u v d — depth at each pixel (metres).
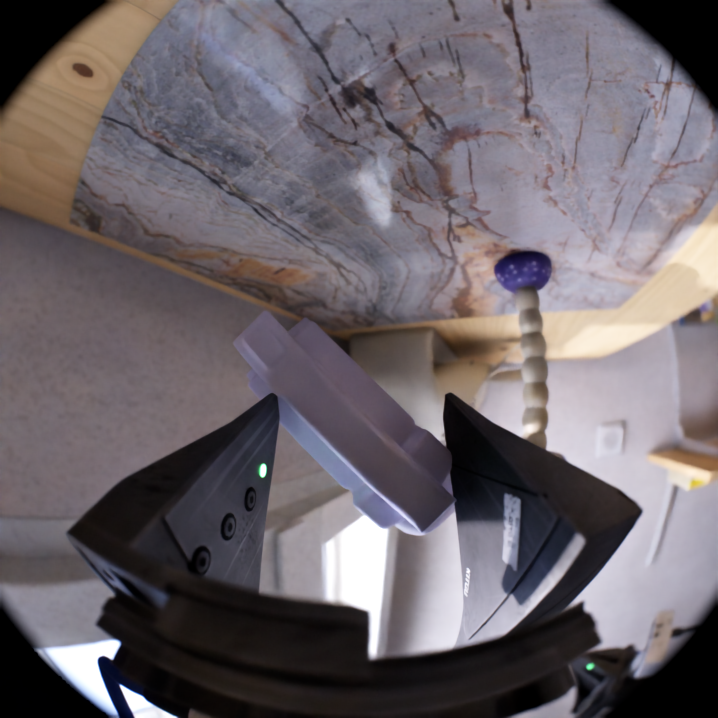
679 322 0.363
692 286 0.101
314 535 0.297
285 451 0.332
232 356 0.270
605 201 0.075
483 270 0.168
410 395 0.340
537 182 0.081
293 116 0.064
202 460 0.054
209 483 0.052
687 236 0.060
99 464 0.131
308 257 0.166
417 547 0.650
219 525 0.053
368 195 0.107
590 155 0.055
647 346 0.425
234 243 0.144
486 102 0.051
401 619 0.604
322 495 0.359
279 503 0.305
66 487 0.099
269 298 0.239
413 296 0.226
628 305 0.179
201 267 0.171
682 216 0.051
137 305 0.174
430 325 0.320
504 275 0.149
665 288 0.125
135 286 0.171
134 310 0.172
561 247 0.122
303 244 0.150
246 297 0.243
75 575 0.063
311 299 0.242
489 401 0.641
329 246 0.152
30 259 0.079
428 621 0.563
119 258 0.154
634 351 0.448
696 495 0.233
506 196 0.095
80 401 0.125
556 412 0.547
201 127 0.061
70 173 0.053
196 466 0.051
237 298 0.277
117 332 0.158
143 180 0.078
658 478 0.341
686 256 0.077
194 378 0.226
